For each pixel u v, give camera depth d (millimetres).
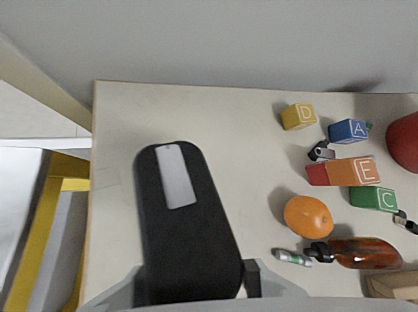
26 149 192
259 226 234
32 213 189
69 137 664
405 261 280
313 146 288
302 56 264
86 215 428
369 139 324
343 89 390
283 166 264
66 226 354
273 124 277
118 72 257
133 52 222
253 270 101
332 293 239
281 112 279
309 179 267
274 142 270
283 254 221
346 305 67
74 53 218
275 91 293
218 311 63
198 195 120
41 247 209
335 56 274
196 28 197
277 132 275
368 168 205
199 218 112
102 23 184
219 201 122
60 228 346
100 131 209
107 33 194
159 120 231
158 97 237
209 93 259
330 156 279
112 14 175
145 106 230
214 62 256
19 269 186
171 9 175
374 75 348
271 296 93
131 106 225
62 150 649
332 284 242
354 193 275
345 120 273
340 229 265
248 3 177
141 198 109
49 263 332
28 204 184
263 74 299
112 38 201
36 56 221
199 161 137
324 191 273
